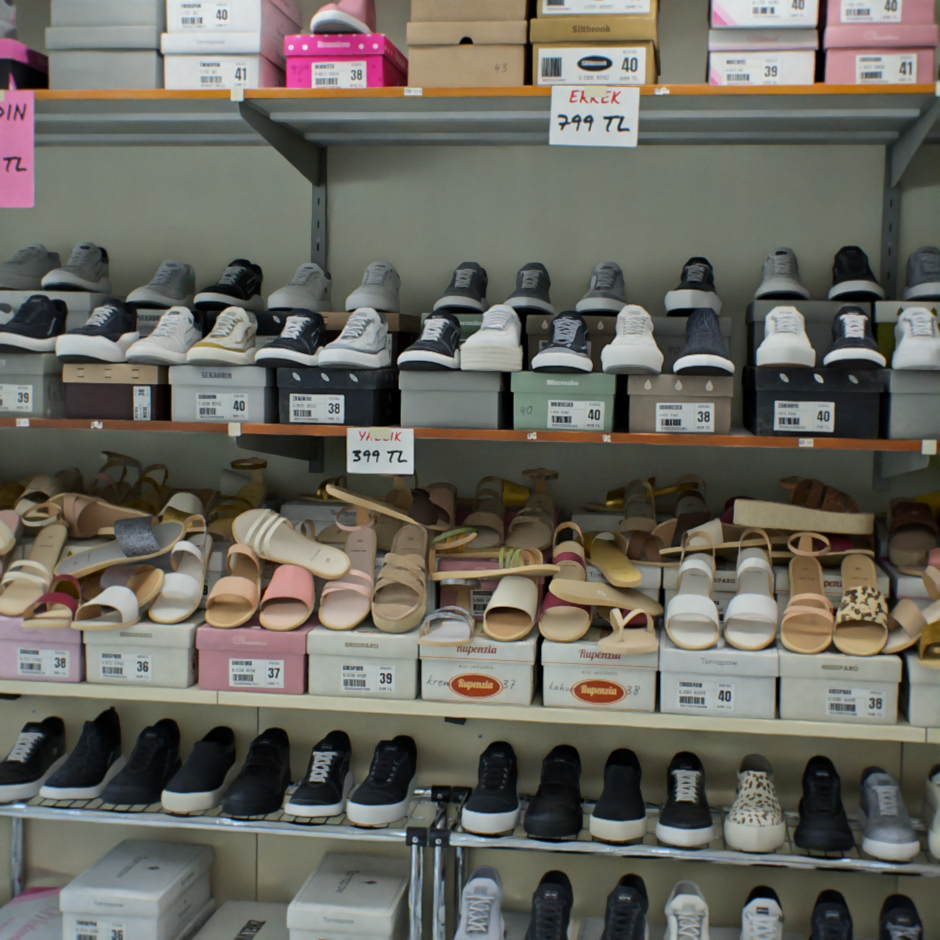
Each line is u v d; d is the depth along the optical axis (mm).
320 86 2712
